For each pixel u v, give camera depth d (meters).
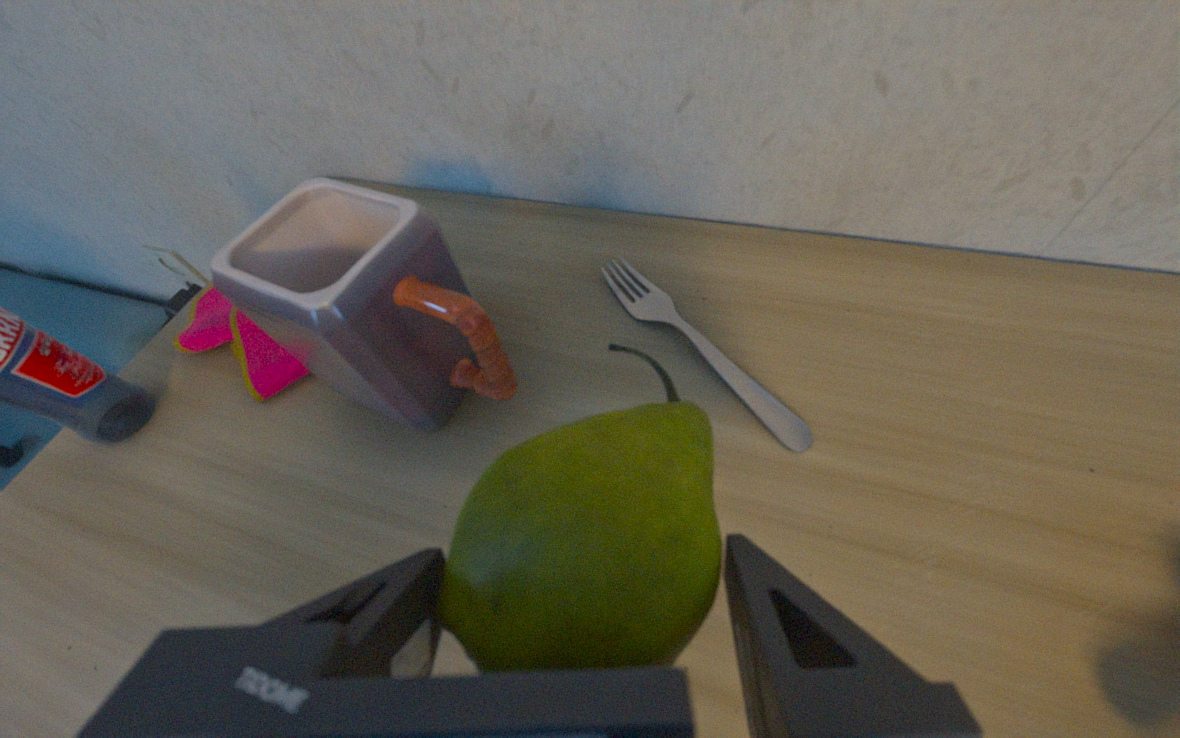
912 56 0.238
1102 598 0.192
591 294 0.319
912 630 0.194
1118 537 0.203
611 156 0.340
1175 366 0.243
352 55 0.339
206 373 0.320
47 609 0.242
